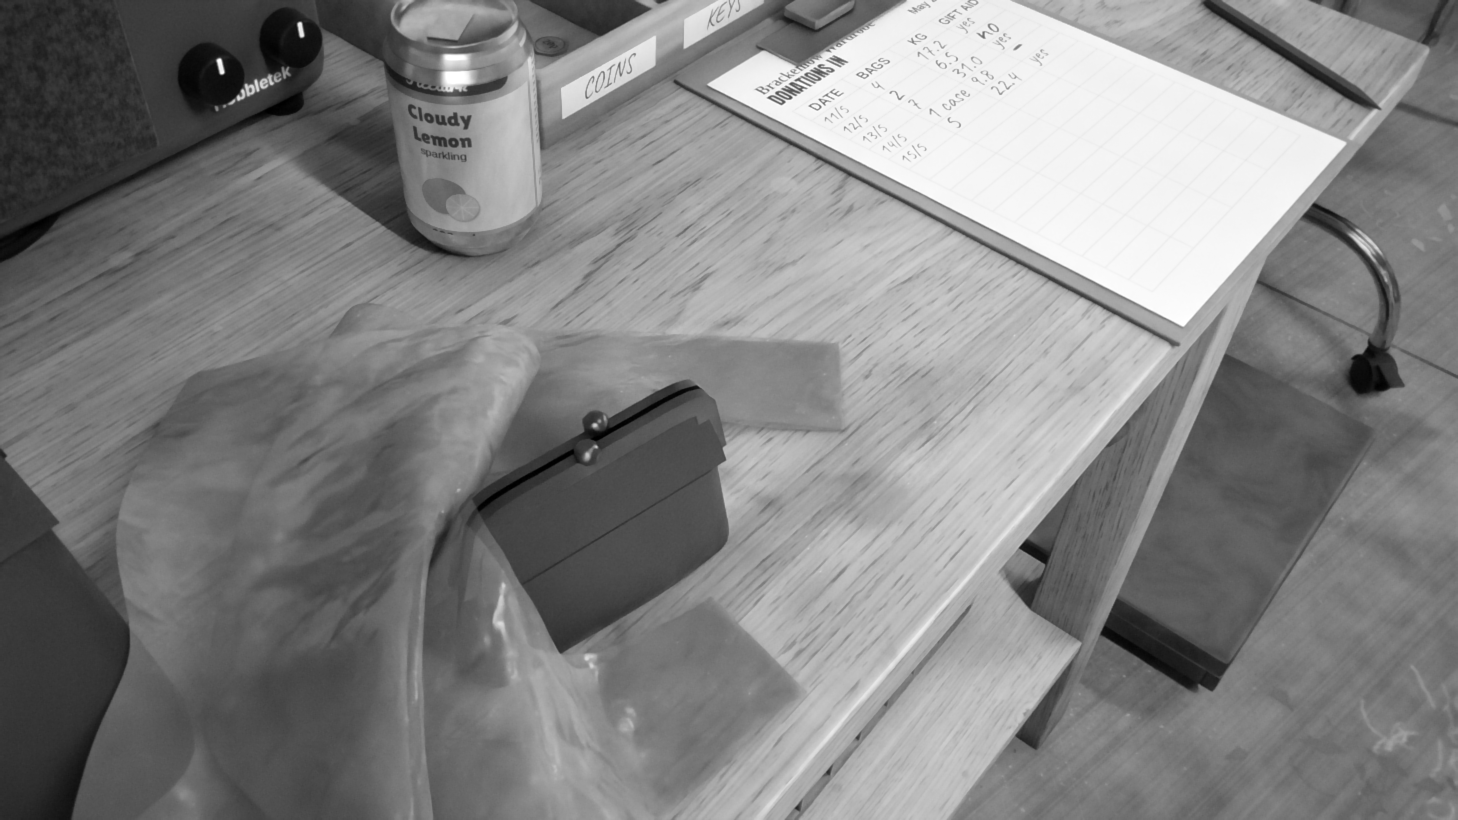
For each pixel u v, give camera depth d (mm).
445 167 586
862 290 631
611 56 701
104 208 643
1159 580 1427
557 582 448
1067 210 677
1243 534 1479
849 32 786
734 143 710
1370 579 1546
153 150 635
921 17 808
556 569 446
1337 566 1557
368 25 737
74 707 379
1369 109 771
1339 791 1349
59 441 537
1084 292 634
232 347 580
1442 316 1892
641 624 490
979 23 806
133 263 616
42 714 370
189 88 623
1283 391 1647
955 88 753
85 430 542
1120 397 589
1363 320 1876
